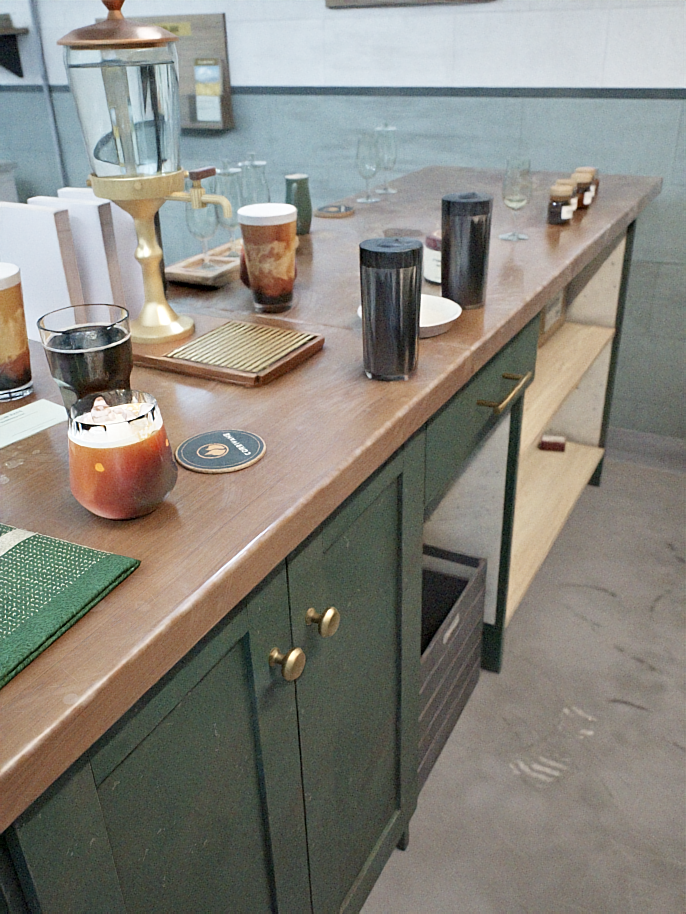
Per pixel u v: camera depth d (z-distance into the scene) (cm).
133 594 65.0
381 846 130.7
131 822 69.5
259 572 72.3
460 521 176.7
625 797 159.6
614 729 174.8
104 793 65.4
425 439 110.7
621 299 234.9
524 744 171.9
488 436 164.3
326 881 111.9
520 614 209.2
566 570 225.1
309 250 160.9
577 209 186.6
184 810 76.7
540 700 182.8
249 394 99.4
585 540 237.5
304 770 97.5
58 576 65.9
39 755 52.3
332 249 161.0
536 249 156.2
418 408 97.6
